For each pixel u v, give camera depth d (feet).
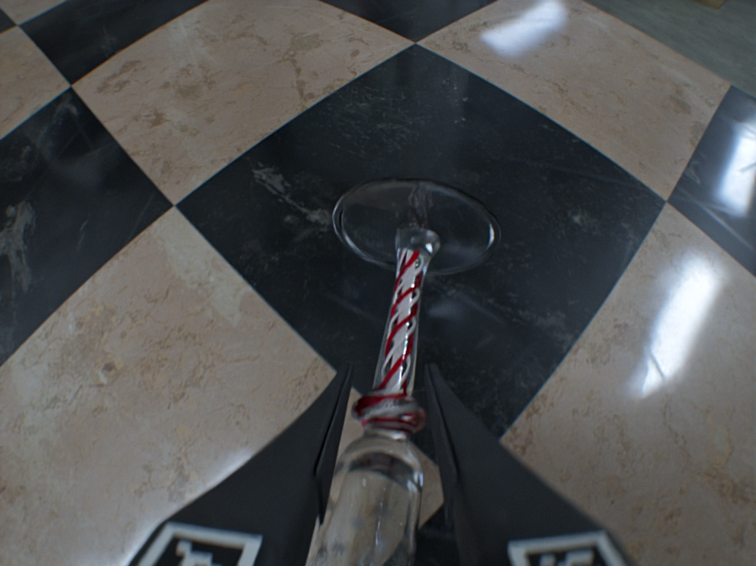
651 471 0.594
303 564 0.242
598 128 0.923
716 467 0.585
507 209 0.820
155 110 0.988
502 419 0.649
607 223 0.804
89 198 0.871
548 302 0.733
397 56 1.040
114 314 0.743
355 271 0.769
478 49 1.055
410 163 0.874
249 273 0.772
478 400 0.664
